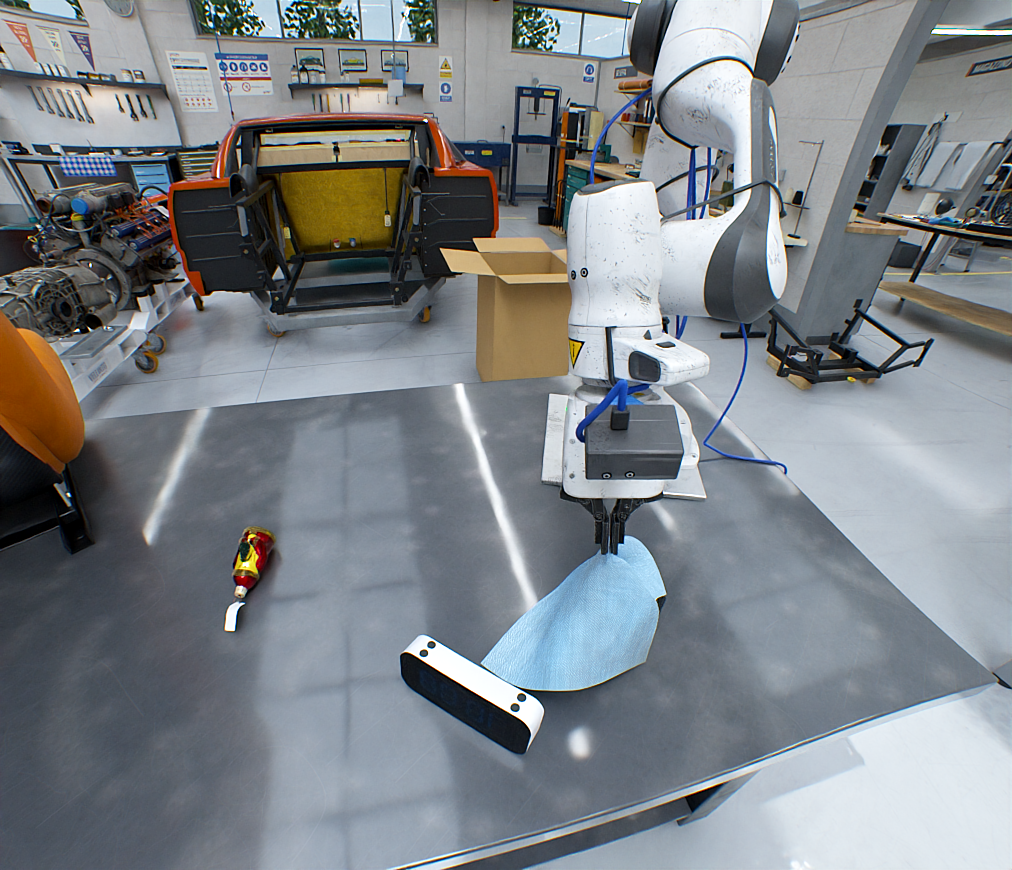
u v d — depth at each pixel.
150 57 5.593
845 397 2.744
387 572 0.666
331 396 1.040
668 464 0.325
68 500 0.675
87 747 0.445
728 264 0.391
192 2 5.533
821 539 0.733
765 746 0.472
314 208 3.078
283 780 0.434
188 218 2.501
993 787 1.078
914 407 2.687
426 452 0.893
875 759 1.108
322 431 0.933
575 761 0.464
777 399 2.673
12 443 0.552
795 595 0.642
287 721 0.483
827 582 0.660
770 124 0.417
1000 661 1.341
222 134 6.299
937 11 2.196
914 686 0.527
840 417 2.542
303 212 3.078
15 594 0.584
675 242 0.431
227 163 2.480
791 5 0.512
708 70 0.438
